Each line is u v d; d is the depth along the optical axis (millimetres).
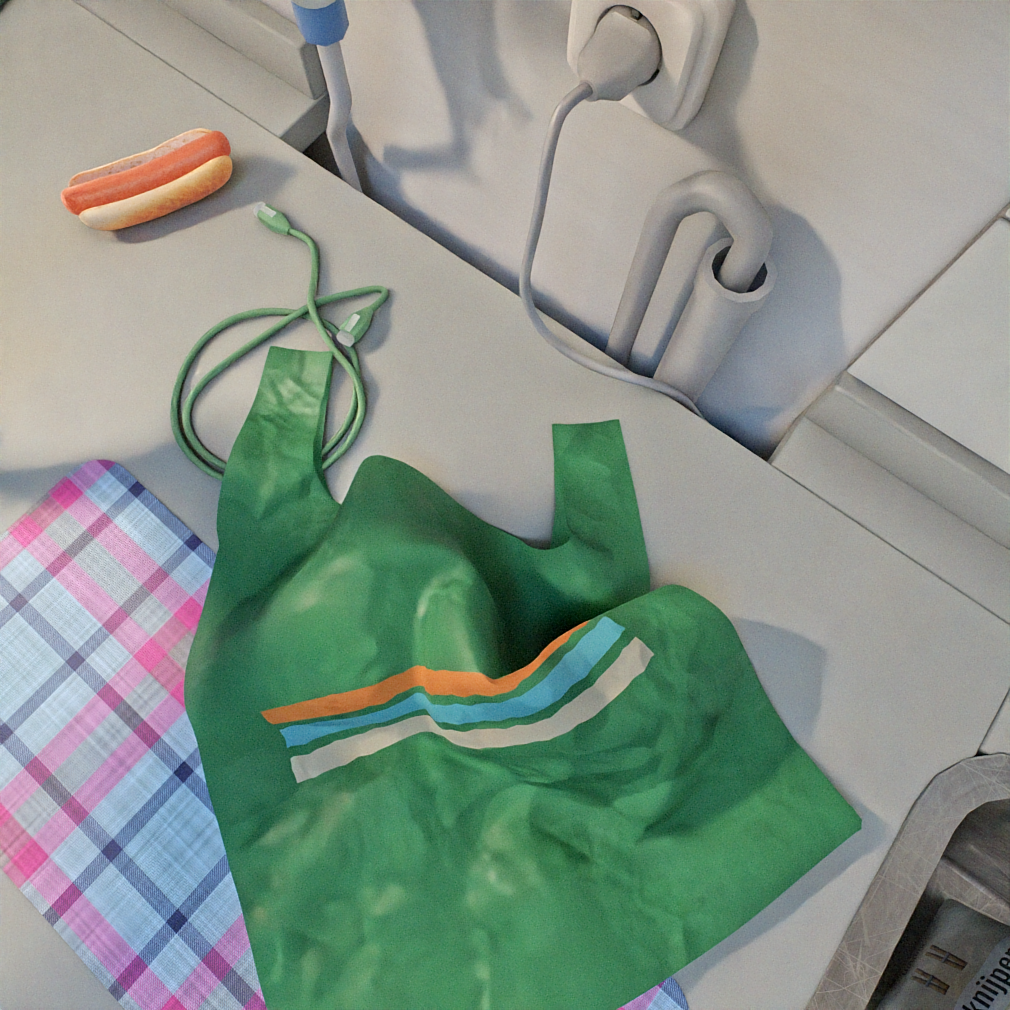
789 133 366
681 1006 408
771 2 321
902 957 619
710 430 512
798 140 366
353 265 548
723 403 605
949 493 480
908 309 398
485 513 492
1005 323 366
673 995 409
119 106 589
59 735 445
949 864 640
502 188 560
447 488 497
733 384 574
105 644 462
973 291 363
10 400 512
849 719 456
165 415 510
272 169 573
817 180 378
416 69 511
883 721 456
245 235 555
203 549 481
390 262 549
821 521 494
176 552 480
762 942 419
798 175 383
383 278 545
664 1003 408
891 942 417
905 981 589
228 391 516
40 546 480
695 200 389
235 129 584
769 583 481
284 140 590
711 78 369
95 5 620
